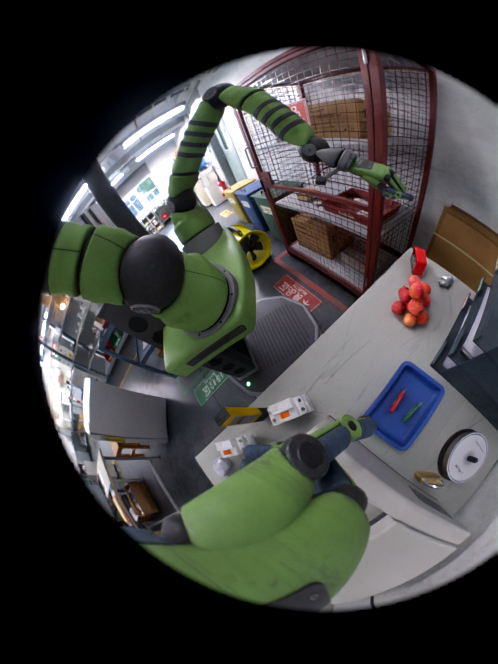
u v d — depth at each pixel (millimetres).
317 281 1405
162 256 146
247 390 856
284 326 977
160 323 344
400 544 83
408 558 62
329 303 1305
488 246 576
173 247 165
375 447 293
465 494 186
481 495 158
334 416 332
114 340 1459
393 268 461
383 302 421
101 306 174
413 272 431
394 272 455
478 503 143
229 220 2234
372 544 92
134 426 669
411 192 778
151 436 801
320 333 1022
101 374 1188
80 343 843
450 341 351
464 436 236
